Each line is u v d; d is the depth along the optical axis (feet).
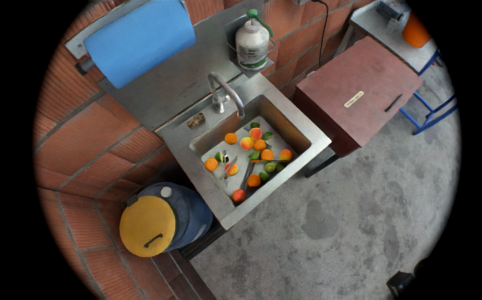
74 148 2.041
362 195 5.319
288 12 2.691
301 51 3.918
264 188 2.644
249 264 4.775
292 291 4.504
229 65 2.780
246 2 2.071
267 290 4.533
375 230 4.956
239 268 4.744
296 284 4.563
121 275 2.403
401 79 3.200
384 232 4.921
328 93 3.097
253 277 4.657
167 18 1.204
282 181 2.673
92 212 2.774
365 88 3.127
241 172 3.496
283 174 2.708
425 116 6.192
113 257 2.526
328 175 5.561
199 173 2.741
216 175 3.487
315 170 4.730
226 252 4.893
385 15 3.907
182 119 2.960
